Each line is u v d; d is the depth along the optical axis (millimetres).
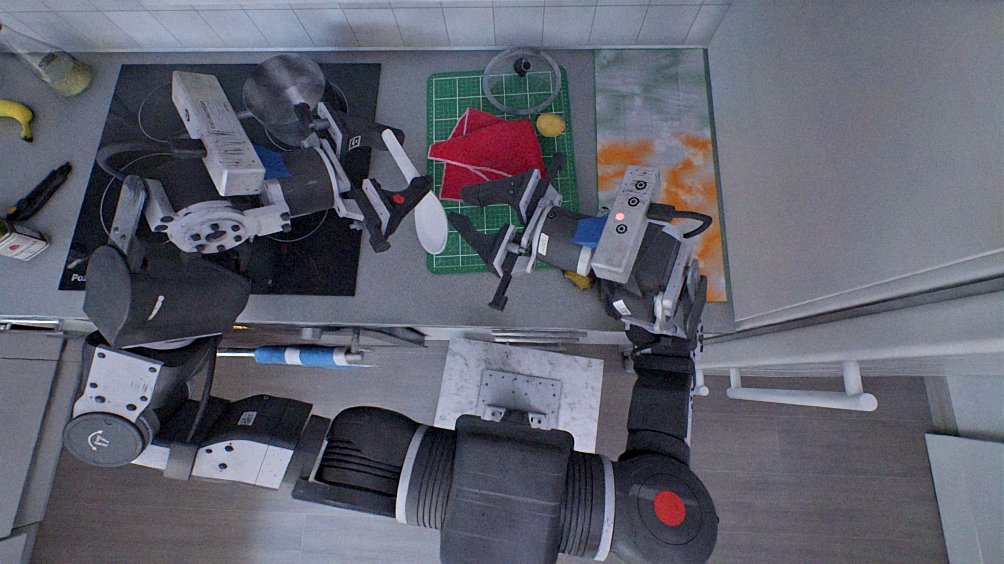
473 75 863
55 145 866
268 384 1627
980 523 1306
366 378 1618
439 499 389
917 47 397
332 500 381
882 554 1415
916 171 396
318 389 1616
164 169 296
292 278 772
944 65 371
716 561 1429
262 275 775
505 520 359
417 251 781
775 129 621
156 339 326
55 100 892
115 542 1515
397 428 422
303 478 386
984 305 344
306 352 914
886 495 1456
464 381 1140
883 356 445
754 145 677
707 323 730
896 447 1490
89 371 317
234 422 381
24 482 1483
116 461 346
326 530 1498
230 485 1546
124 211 285
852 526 1438
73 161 855
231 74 883
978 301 349
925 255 386
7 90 903
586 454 428
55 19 839
